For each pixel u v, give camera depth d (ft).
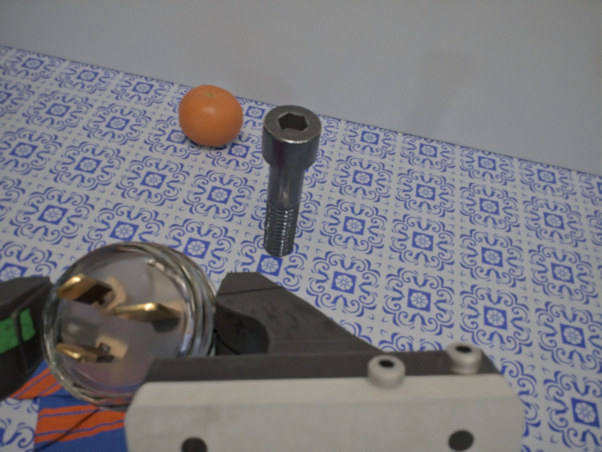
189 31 1.685
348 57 1.639
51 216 1.416
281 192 1.201
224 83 1.816
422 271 1.436
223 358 0.201
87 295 0.366
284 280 1.365
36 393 1.079
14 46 1.882
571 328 1.369
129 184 1.523
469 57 1.556
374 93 1.721
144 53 1.788
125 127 1.682
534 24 1.443
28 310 0.375
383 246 1.479
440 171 1.715
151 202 1.488
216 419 0.174
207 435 0.176
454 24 1.489
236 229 1.459
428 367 0.193
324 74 1.705
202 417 0.174
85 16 1.723
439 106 1.708
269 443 0.177
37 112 1.681
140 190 1.513
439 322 1.335
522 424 0.177
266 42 1.658
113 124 1.684
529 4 1.405
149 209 1.470
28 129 1.625
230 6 1.589
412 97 1.703
